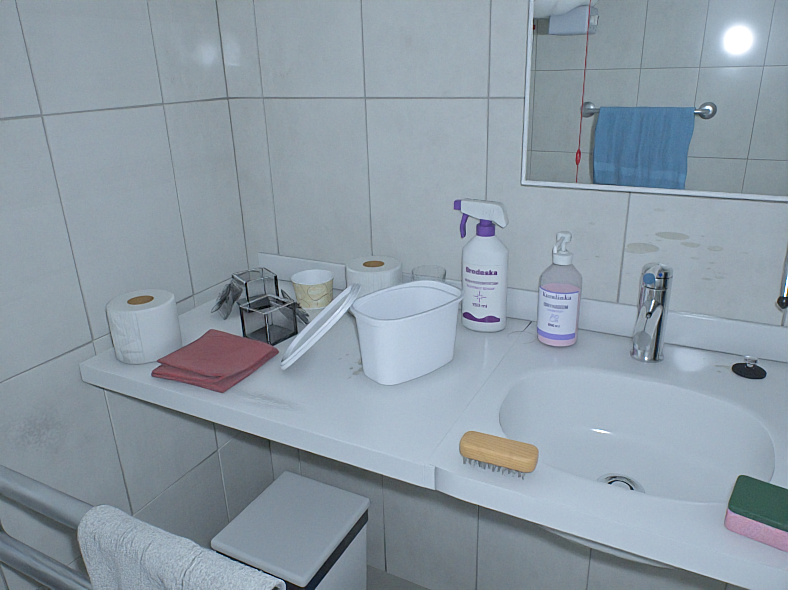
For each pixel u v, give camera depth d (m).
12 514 1.026
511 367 0.990
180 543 0.668
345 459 0.820
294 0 1.184
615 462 0.939
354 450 0.806
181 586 0.644
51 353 1.048
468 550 1.446
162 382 0.976
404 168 1.193
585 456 0.954
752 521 0.620
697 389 0.911
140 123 1.145
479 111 1.087
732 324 0.994
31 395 1.026
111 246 1.125
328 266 1.342
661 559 0.647
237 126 1.350
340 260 1.340
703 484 0.880
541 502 0.694
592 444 0.977
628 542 0.658
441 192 1.173
